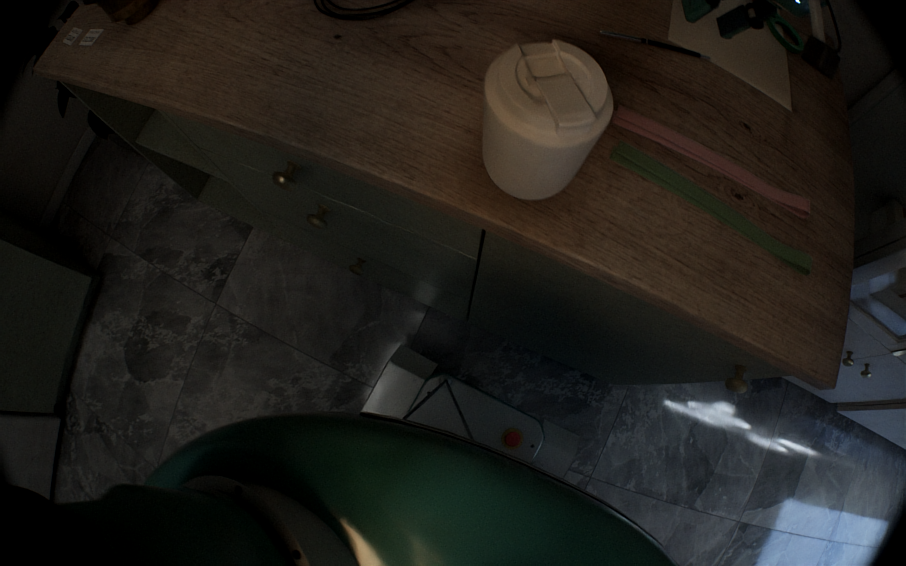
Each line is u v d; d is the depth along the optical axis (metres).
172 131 0.832
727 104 0.403
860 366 0.748
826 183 0.388
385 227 0.609
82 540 0.110
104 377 1.182
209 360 1.206
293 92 0.397
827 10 0.420
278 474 0.253
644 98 0.399
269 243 1.280
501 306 0.776
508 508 0.258
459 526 0.252
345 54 0.406
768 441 1.161
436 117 0.390
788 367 0.356
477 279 0.668
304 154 0.397
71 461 1.107
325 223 0.633
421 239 0.591
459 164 0.380
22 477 0.862
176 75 0.408
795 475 1.131
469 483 0.263
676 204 0.376
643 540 0.262
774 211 0.377
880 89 0.441
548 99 0.251
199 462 0.253
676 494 1.135
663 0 0.436
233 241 1.282
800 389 1.195
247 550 0.182
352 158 0.381
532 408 1.192
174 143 0.825
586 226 0.370
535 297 0.623
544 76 0.265
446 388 0.986
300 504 0.248
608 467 1.157
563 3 0.426
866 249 0.466
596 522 0.261
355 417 0.294
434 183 0.376
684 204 0.376
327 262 1.269
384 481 0.259
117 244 1.280
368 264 0.948
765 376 0.480
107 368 1.189
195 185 1.150
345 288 1.255
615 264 0.363
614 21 0.422
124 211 1.306
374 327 1.233
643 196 0.376
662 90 0.402
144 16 0.434
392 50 0.407
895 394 0.745
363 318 1.238
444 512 0.255
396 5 0.422
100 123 0.972
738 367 0.491
